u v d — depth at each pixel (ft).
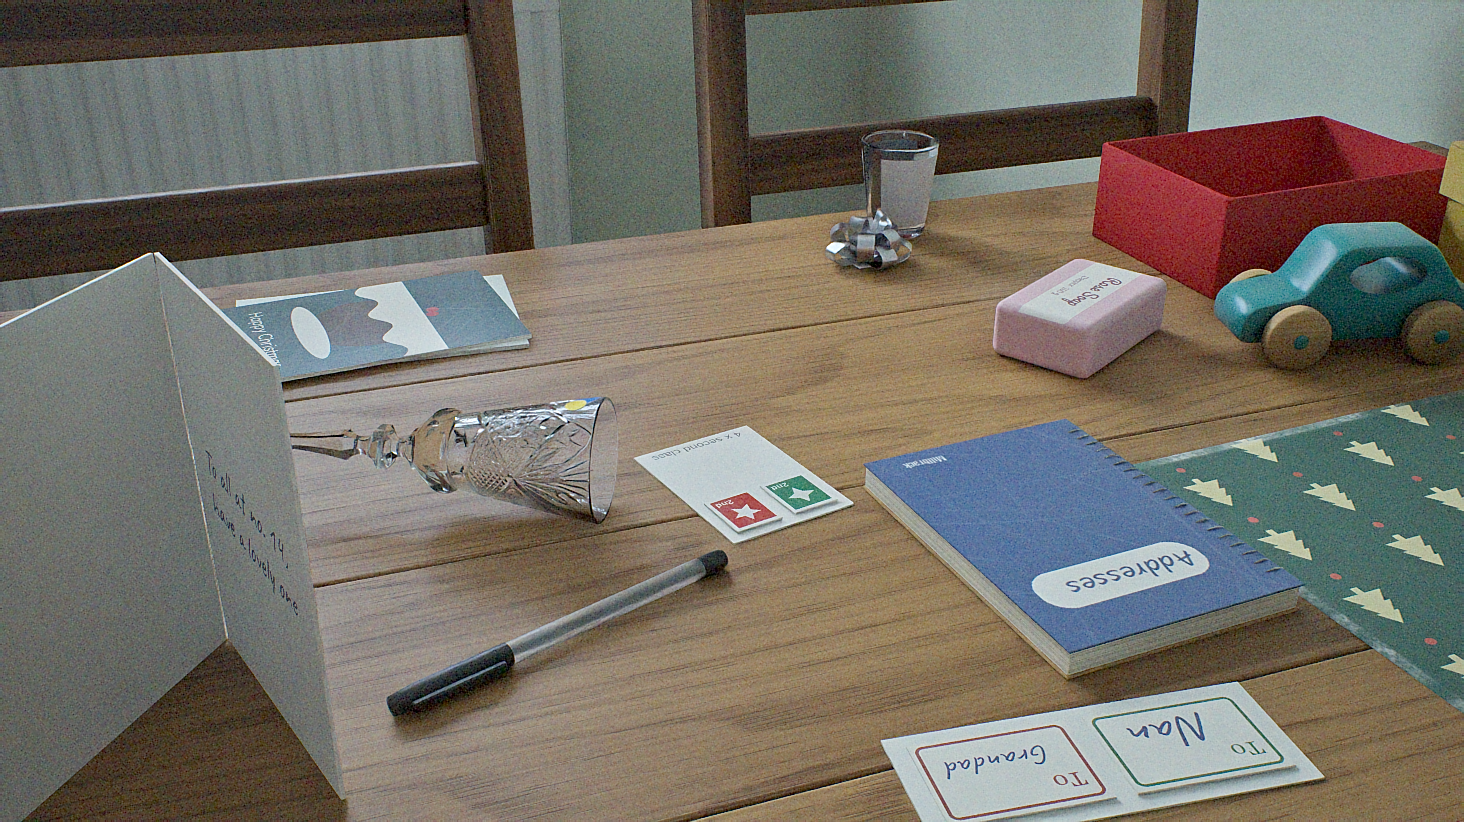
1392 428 2.193
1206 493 2.016
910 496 1.930
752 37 6.525
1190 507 1.905
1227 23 4.330
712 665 1.658
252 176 5.716
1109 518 1.879
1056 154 3.758
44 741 1.445
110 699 1.528
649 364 2.403
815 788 1.480
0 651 1.372
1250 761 1.501
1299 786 1.478
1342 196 2.665
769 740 1.539
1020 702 1.598
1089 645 1.628
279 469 1.314
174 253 3.085
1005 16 5.514
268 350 2.415
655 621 1.736
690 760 1.511
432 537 1.909
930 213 3.104
